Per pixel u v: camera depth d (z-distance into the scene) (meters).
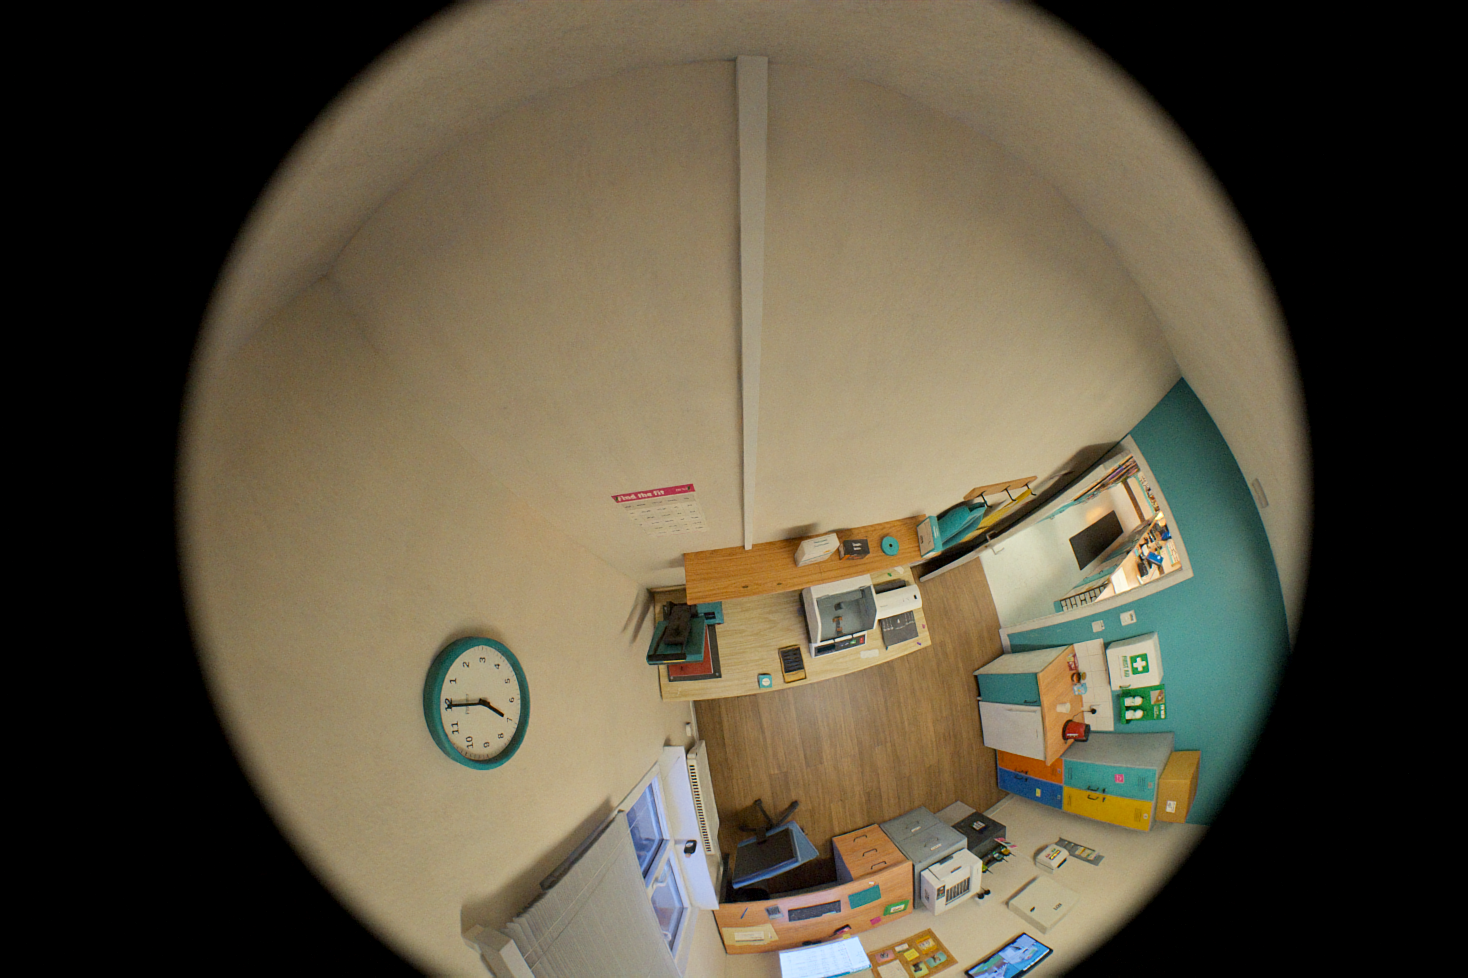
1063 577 2.251
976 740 1.552
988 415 0.551
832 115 0.105
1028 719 1.103
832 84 0.073
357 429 0.151
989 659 1.954
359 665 0.103
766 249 0.246
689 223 0.209
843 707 1.918
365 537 0.165
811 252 0.250
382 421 0.197
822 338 0.363
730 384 0.421
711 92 0.085
